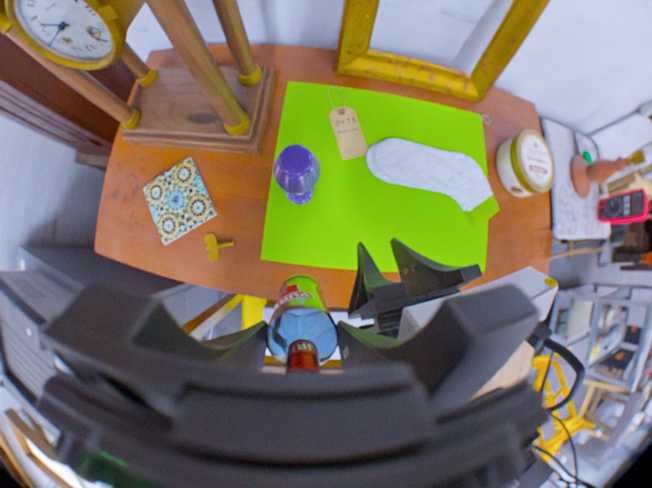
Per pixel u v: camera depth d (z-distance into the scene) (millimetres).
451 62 460
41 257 424
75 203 725
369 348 71
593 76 303
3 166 358
